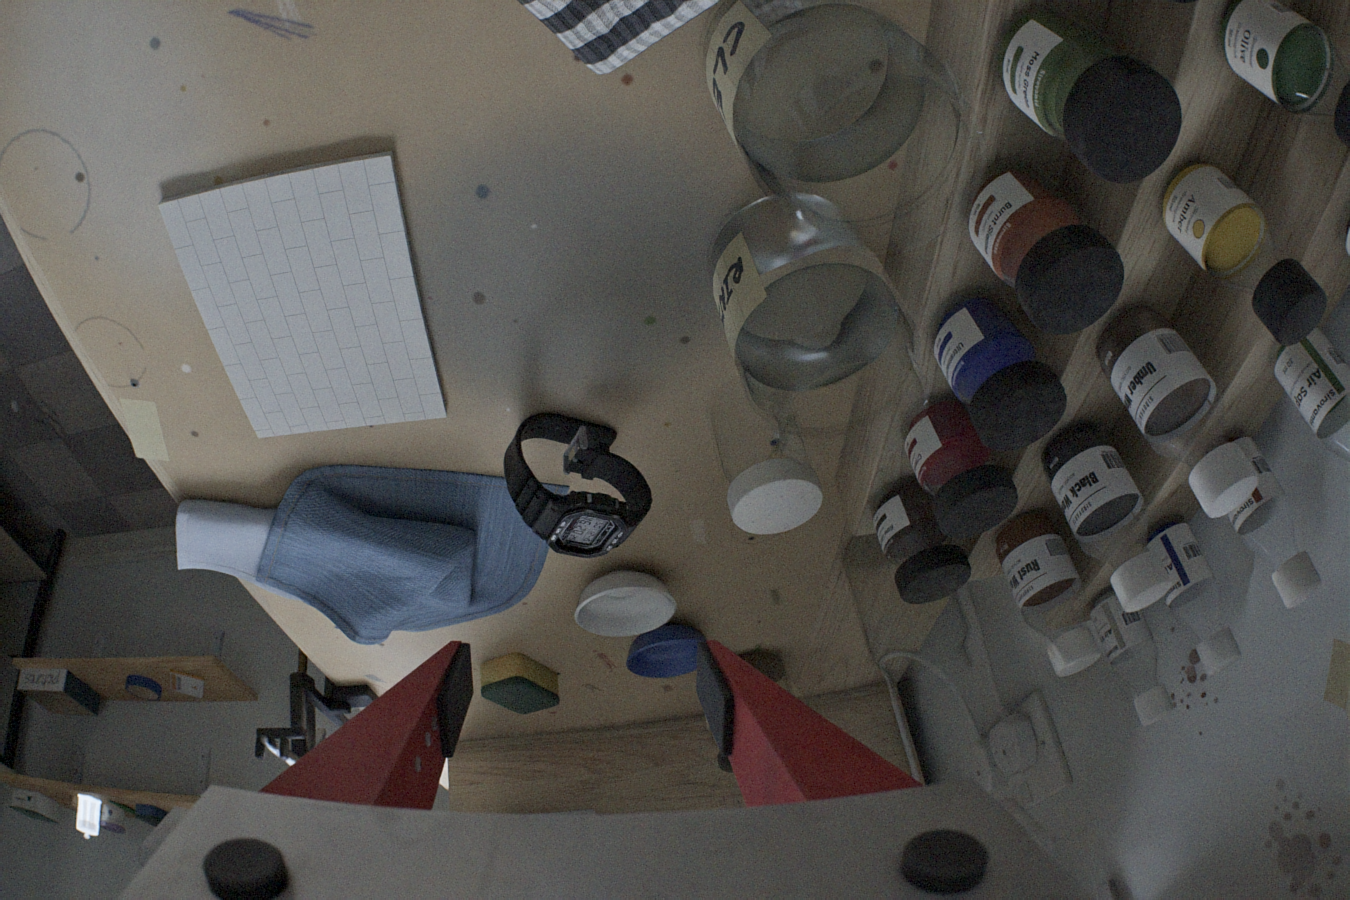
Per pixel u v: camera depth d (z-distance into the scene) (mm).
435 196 274
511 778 724
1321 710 240
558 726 743
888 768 94
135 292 267
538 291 322
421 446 386
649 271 324
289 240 267
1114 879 409
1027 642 550
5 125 178
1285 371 213
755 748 114
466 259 301
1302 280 163
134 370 300
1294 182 178
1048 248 219
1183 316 259
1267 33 136
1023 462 332
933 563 368
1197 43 164
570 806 707
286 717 1397
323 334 310
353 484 397
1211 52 166
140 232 245
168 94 203
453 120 250
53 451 1375
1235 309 226
